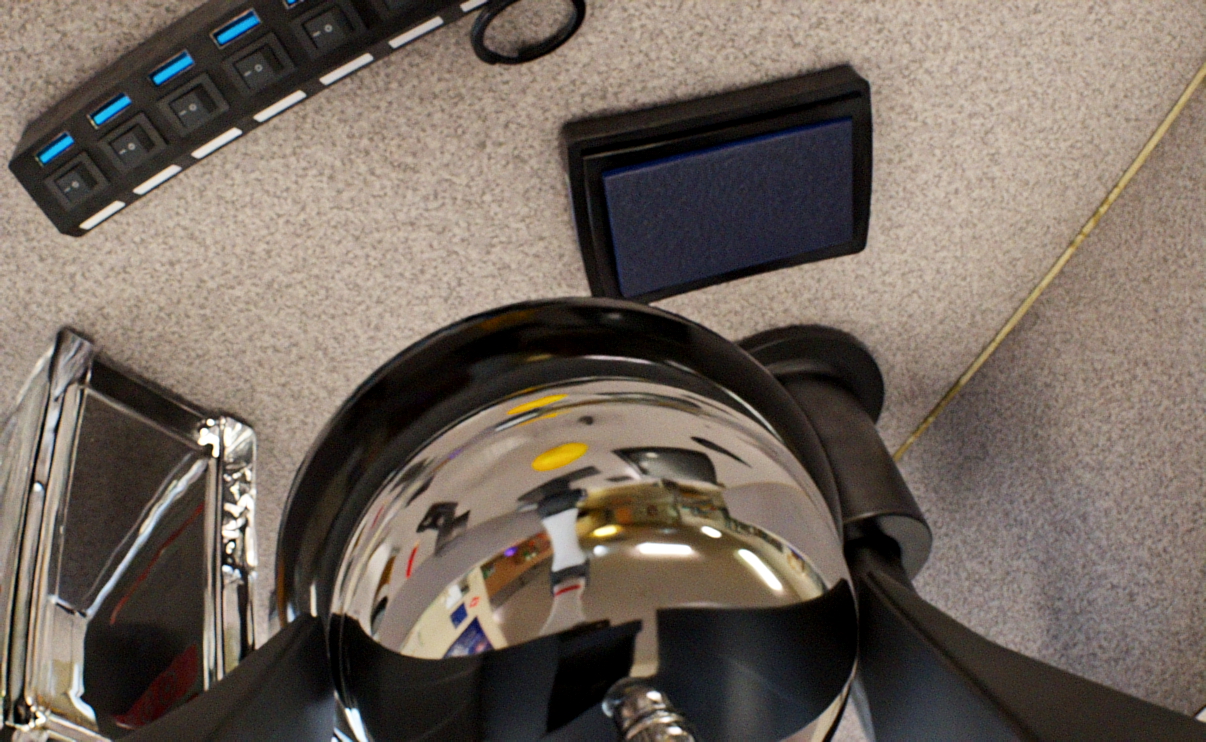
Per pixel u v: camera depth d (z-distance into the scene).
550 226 0.322
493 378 0.131
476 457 0.118
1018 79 0.325
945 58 0.314
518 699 0.106
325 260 0.309
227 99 0.244
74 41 0.240
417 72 0.276
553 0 0.272
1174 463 0.323
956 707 0.094
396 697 0.110
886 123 0.326
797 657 0.114
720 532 0.112
